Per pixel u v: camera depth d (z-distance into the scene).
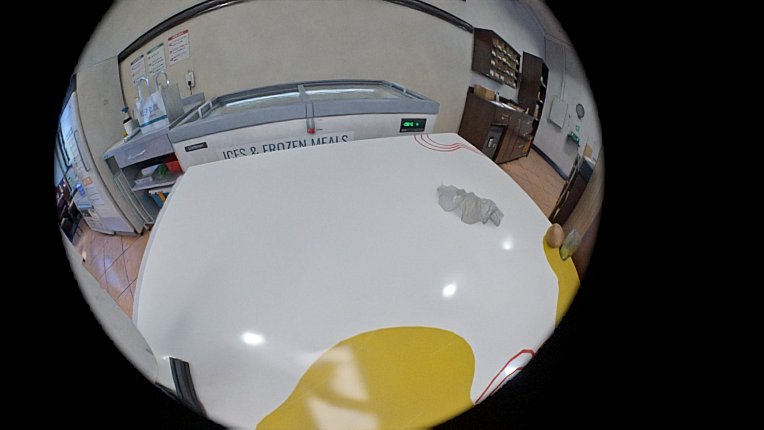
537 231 0.273
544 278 0.146
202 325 0.183
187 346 0.132
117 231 0.825
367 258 0.325
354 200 0.456
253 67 1.096
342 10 0.952
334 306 0.250
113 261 0.612
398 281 0.279
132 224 0.867
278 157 0.627
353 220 0.405
